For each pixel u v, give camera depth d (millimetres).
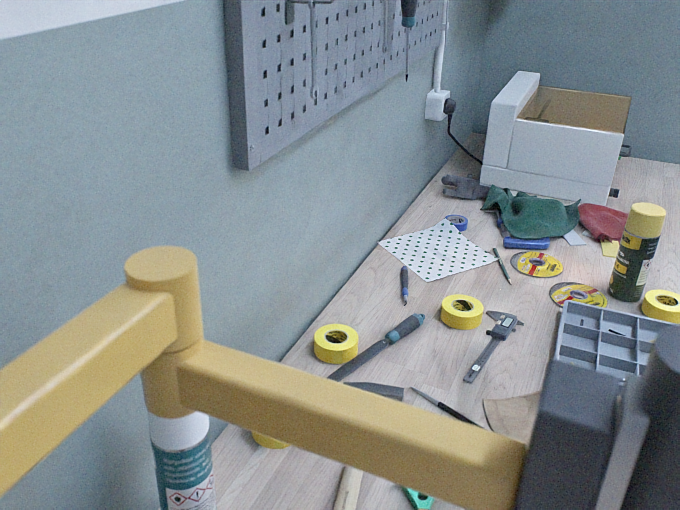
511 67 2175
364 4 1162
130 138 680
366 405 500
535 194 1817
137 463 829
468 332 1246
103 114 637
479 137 2219
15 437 391
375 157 1414
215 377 528
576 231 1627
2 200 553
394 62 1313
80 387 433
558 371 433
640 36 1987
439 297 1349
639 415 385
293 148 1036
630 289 1332
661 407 372
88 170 635
